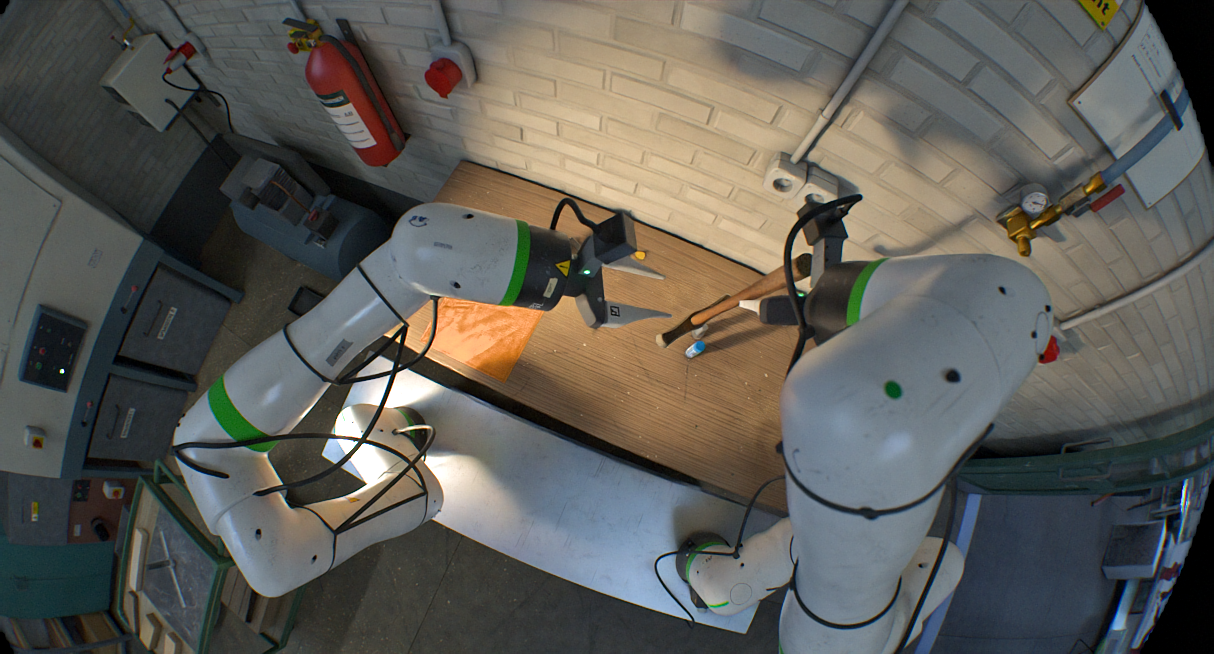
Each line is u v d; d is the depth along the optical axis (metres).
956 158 0.460
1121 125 0.176
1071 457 0.738
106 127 1.106
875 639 0.227
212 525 0.341
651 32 0.557
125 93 0.896
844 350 0.174
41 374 0.758
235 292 1.938
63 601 0.783
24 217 0.565
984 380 0.141
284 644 1.315
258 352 0.417
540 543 0.920
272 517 0.378
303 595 1.423
